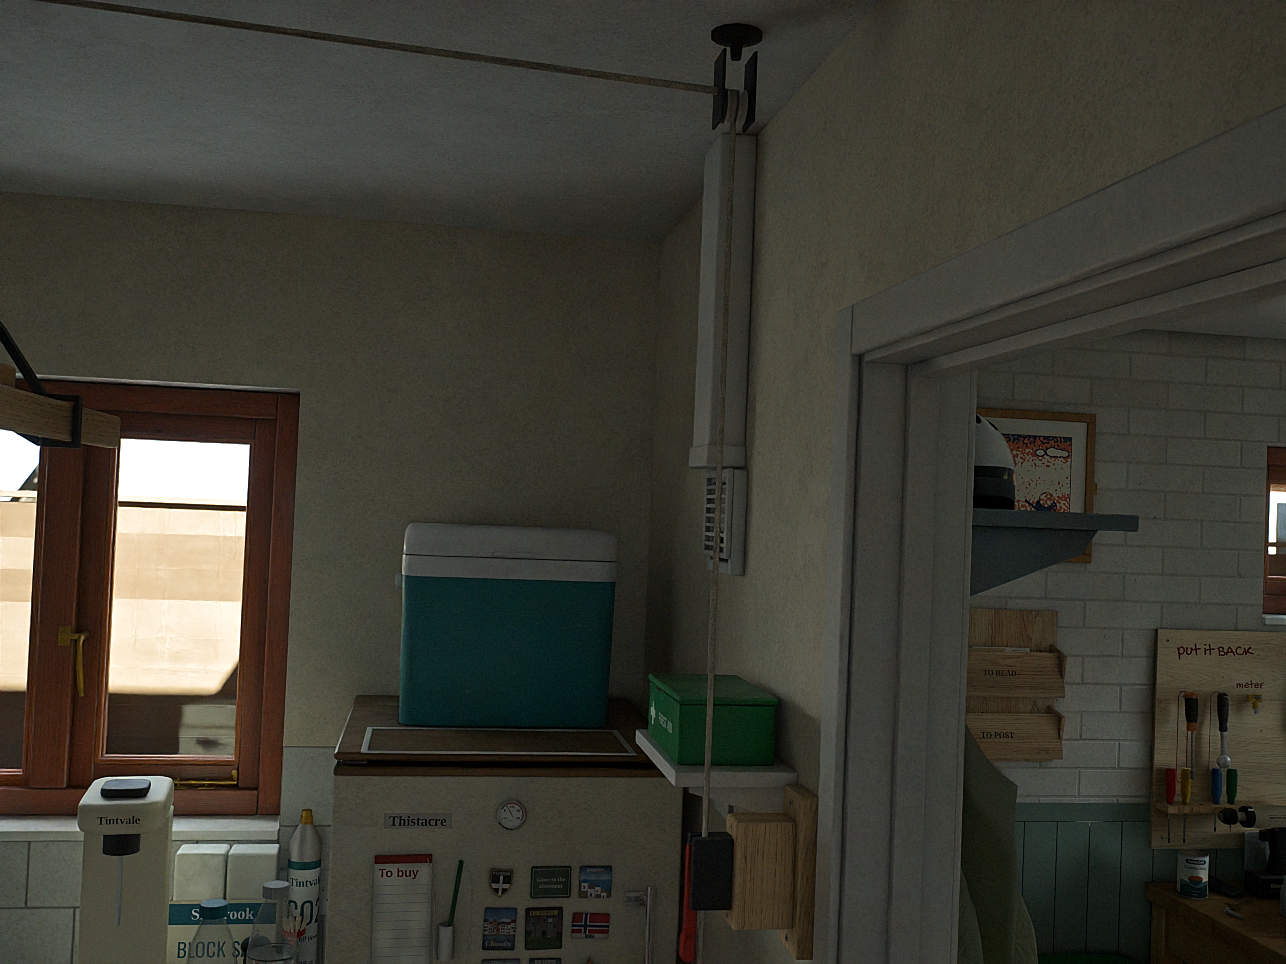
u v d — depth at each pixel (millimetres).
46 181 2289
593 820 1956
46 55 1620
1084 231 868
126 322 2414
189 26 1498
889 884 1329
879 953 1329
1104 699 3407
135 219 2420
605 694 2204
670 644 2304
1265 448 3502
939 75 1168
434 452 2507
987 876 1581
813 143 1556
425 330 2509
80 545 2498
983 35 1075
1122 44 853
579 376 2559
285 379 2461
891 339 1228
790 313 1623
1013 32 1019
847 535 1340
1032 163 975
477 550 2155
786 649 1572
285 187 2260
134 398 2509
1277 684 3479
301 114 1825
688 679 1666
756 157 1829
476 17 1434
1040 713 3362
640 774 1969
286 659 2549
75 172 2215
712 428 1809
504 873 1926
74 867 2378
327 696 2463
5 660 4225
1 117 1902
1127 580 3425
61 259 2396
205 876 2313
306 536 2463
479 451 2522
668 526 2375
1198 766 3435
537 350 2545
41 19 1495
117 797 2021
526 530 2176
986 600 3355
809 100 1581
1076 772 3389
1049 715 3309
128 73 1676
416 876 1903
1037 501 3373
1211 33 754
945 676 1347
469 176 2132
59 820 2435
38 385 1224
